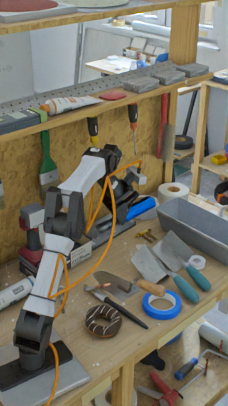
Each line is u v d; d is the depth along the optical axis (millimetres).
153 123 1951
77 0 1503
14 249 1689
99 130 1761
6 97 5454
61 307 1271
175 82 1694
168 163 2090
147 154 1996
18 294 1493
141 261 1605
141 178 1521
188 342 2167
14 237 1669
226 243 1768
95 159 1390
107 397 1891
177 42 1866
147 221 1916
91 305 1503
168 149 2055
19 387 1221
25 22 1224
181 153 3822
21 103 1478
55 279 1251
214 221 1793
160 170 2095
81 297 1534
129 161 1935
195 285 1589
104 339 1384
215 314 2611
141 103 1861
